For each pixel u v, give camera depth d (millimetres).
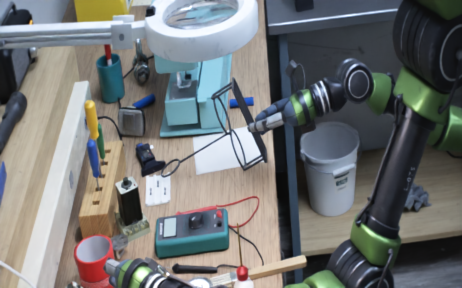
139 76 2380
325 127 3167
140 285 1374
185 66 2061
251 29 1162
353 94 1804
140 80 2378
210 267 1738
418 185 3167
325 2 2661
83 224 1852
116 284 1413
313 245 2987
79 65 2555
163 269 1589
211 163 2050
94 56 2588
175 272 1751
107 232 1858
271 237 1805
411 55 1380
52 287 1672
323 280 1450
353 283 1444
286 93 2703
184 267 1747
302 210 3151
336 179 3016
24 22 2031
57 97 1973
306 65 3284
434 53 1329
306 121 1810
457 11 1305
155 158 2102
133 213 1848
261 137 2007
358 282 1438
